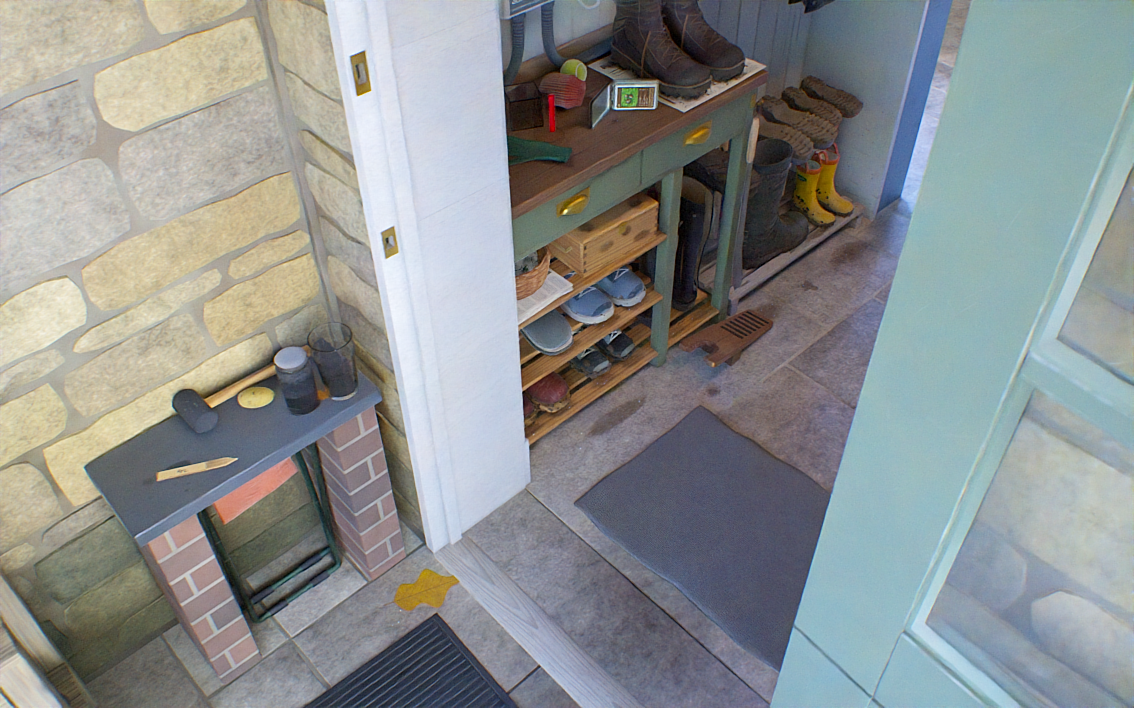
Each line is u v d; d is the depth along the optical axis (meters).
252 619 2.240
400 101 1.607
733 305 3.000
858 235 3.327
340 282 2.001
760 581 2.320
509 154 2.139
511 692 2.137
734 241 2.794
